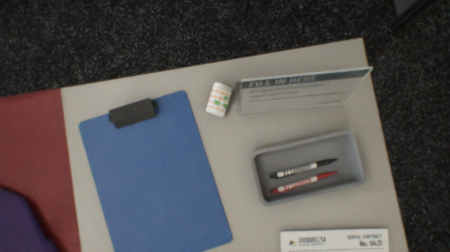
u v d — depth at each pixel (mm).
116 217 746
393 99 1523
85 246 743
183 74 777
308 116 769
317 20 1554
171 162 757
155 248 740
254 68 779
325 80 650
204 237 743
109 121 764
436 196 1486
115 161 757
